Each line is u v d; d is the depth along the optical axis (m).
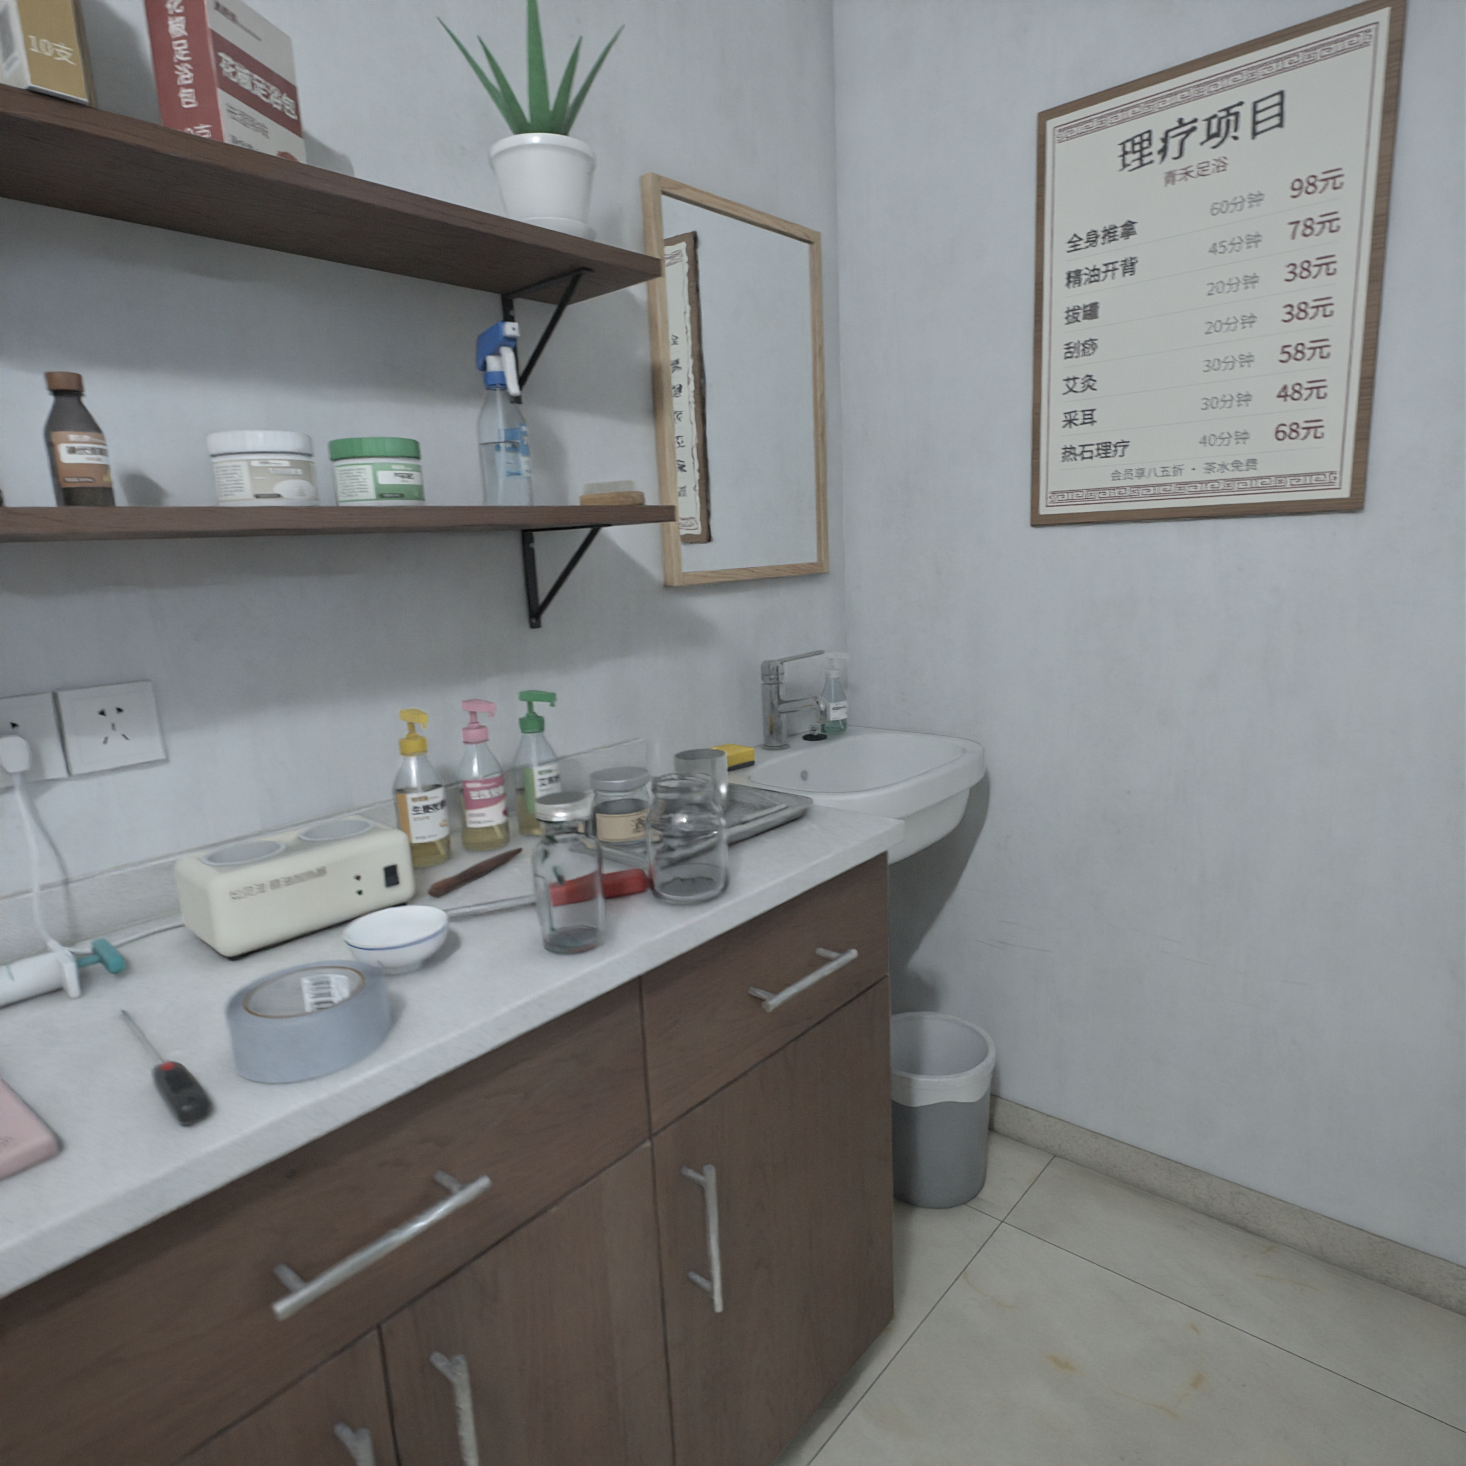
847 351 1.862
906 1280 1.580
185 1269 0.626
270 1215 0.666
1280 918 1.535
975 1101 1.708
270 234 1.004
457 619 1.281
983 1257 1.622
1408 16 1.235
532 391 1.336
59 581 0.938
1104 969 1.747
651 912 0.970
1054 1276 1.574
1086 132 1.497
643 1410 0.992
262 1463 0.680
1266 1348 1.419
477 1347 0.817
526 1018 0.797
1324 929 1.495
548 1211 0.864
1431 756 1.364
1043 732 1.741
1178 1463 1.252
